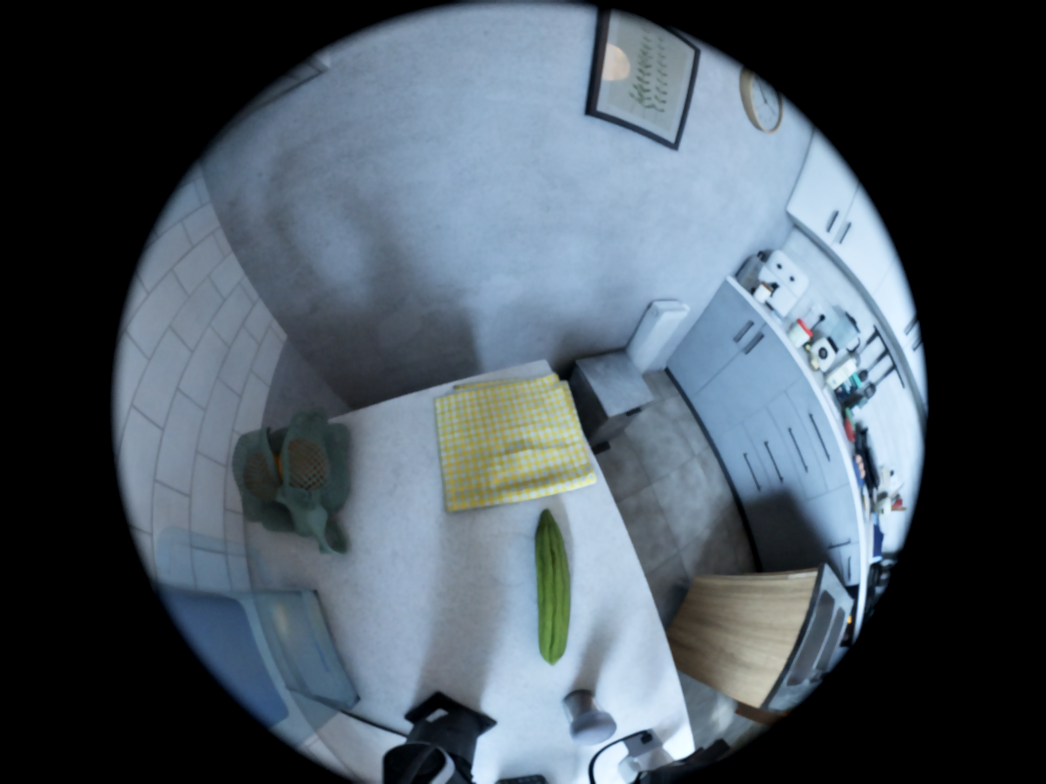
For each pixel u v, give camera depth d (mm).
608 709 119
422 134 215
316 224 271
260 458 193
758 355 786
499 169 330
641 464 1224
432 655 163
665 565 936
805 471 563
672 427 1354
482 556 233
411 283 505
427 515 251
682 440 1311
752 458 916
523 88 165
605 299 785
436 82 120
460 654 168
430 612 193
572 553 239
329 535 219
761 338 721
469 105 185
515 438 303
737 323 858
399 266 453
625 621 193
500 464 285
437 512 254
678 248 625
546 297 702
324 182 208
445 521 250
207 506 119
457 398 327
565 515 262
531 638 185
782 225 478
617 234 546
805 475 561
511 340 827
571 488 270
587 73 125
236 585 108
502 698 136
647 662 156
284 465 187
